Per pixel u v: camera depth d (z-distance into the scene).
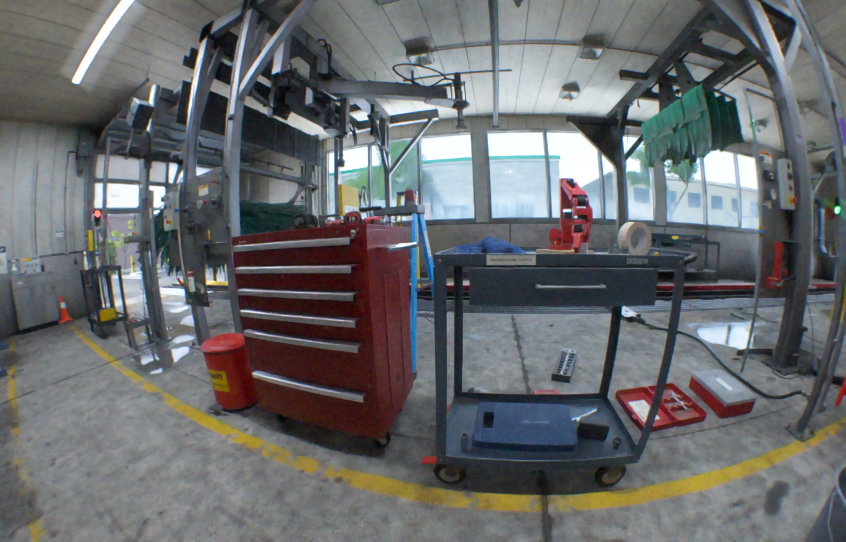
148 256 2.196
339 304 0.986
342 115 3.633
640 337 2.109
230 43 2.054
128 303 4.057
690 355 1.580
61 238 2.524
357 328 0.981
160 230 3.118
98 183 3.138
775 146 3.209
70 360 1.421
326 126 3.937
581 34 2.474
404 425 1.311
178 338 2.404
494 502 0.798
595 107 4.510
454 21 2.579
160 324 2.308
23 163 1.522
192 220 1.930
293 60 3.112
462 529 0.696
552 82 3.860
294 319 1.010
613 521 0.592
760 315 1.968
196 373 1.708
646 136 3.146
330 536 0.659
